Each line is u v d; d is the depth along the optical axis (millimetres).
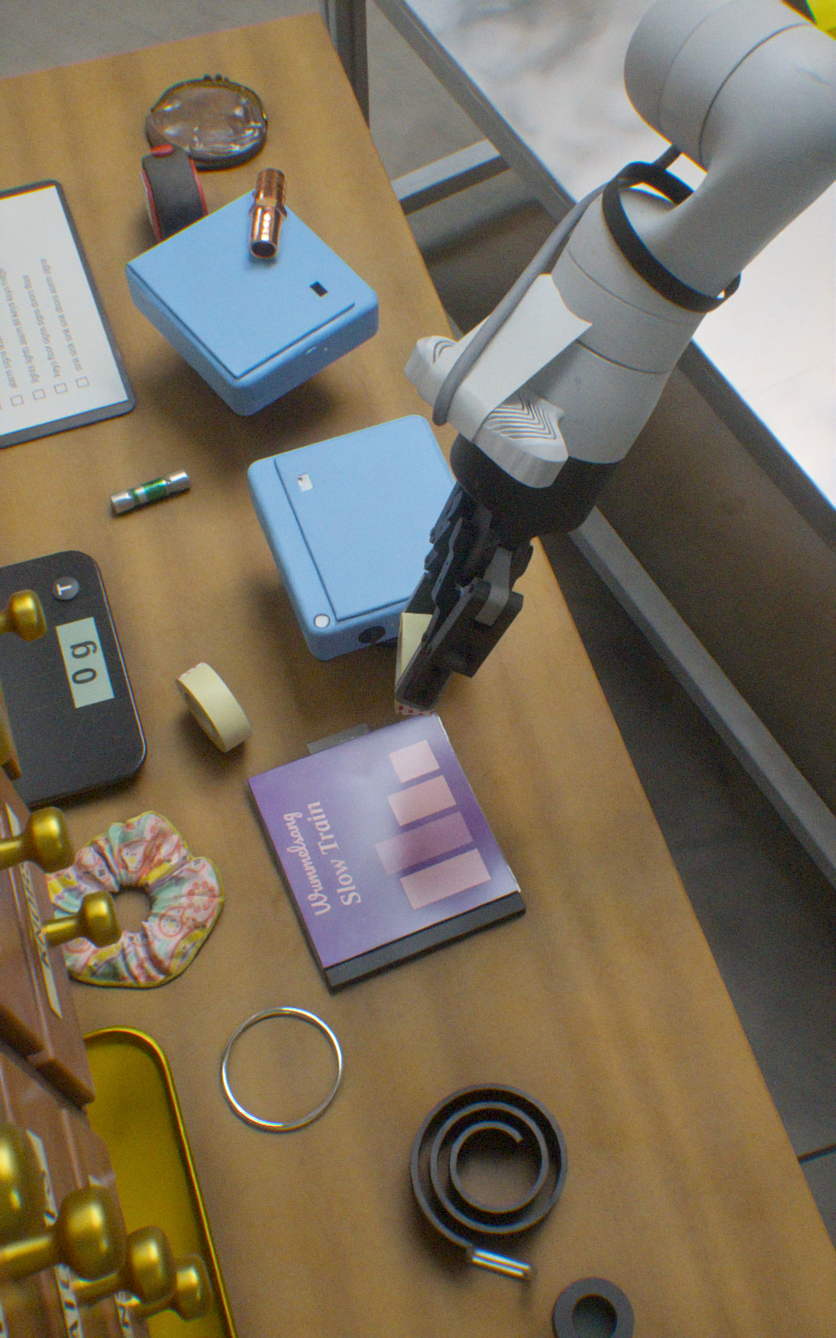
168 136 1173
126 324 1108
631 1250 838
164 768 958
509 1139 846
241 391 975
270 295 996
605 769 962
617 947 912
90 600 989
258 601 1011
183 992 896
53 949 543
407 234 1149
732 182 612
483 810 949
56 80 1213
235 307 991
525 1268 795
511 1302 825
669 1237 841
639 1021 893
